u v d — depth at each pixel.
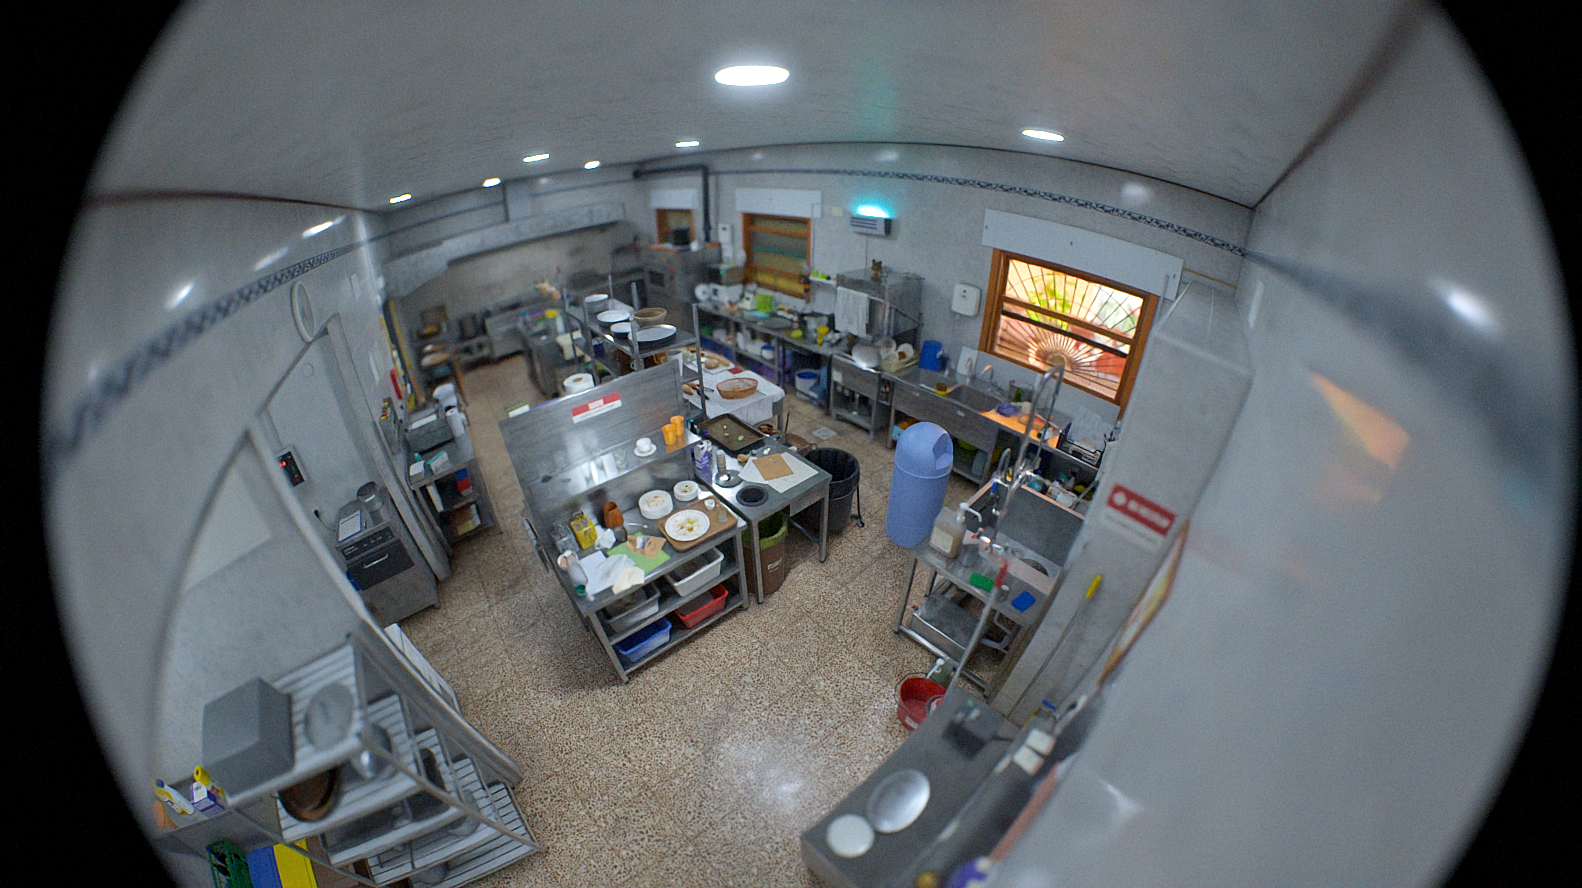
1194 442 1.333
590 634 3.042
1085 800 0.628
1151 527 1.558
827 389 5.595
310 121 0.492
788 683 2.833
